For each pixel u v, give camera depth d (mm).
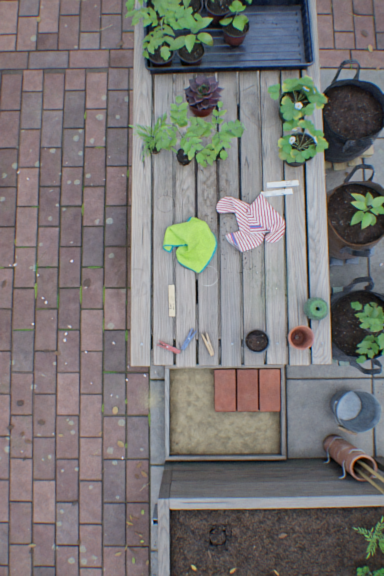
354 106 2102
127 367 2320
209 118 1614
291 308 1548
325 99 1505
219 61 1633
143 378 2315
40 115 2450
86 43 2491
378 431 2288
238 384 2220
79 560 2231
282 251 1567
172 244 1553
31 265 2371
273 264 1563
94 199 2405
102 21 2504
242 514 1755
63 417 2295
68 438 2284
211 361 1531
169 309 1544
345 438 2186
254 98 1621
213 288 1555
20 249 2379
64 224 2392
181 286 1555
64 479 2264
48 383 2311
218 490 1812
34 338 2339
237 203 1566
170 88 1625
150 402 2300
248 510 1757
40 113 2451
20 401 2296
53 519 2245
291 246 1569
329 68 2485
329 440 2222
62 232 2388
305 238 1573
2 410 2297
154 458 2274
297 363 1530
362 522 1751
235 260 1564
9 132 2441
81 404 2301
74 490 2259
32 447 2281
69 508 2249
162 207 1582
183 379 2278
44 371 2317
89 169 2421
